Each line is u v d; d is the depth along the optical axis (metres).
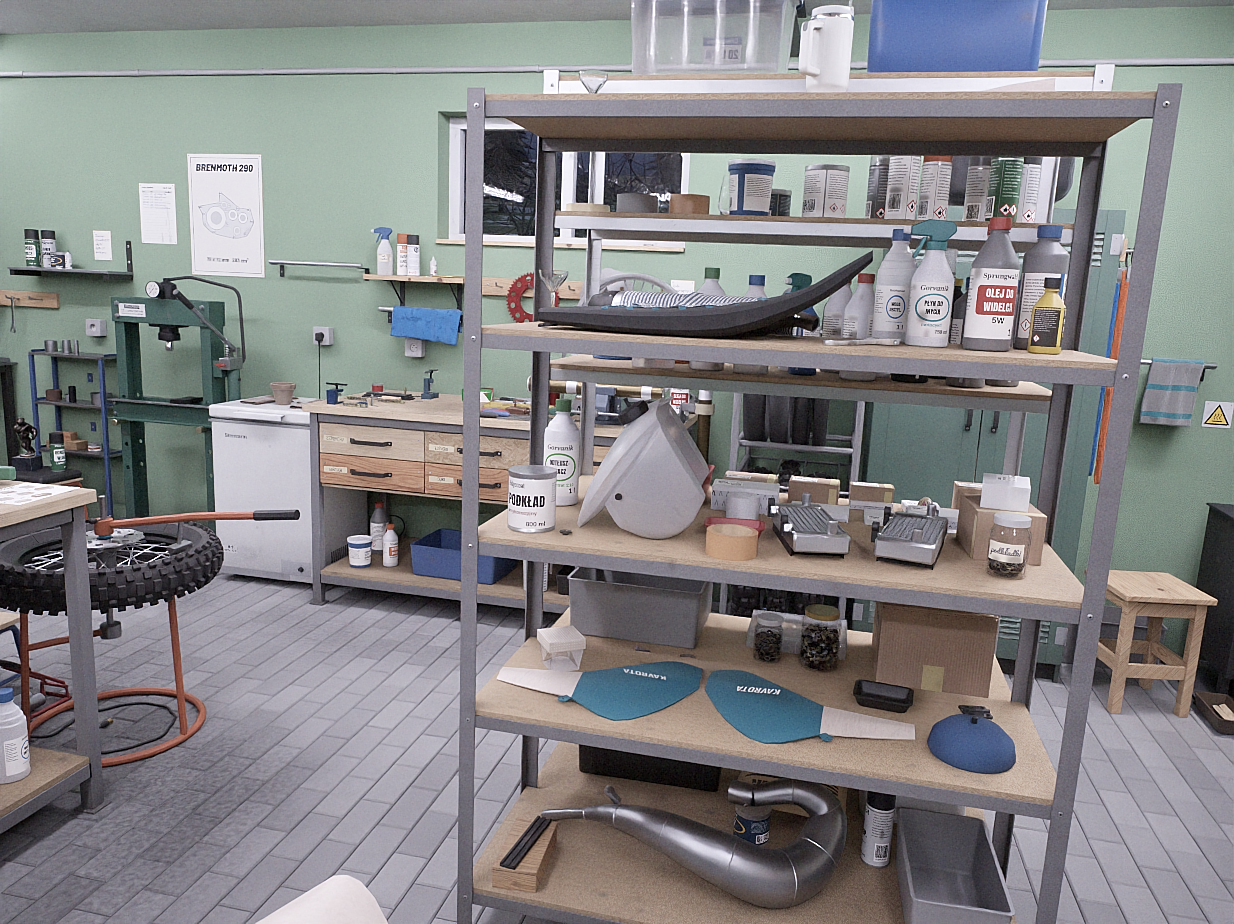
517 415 3.850
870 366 1.625
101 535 2.782
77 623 2.374
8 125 4.843
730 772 2.589
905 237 1.903
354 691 3.263
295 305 4.628
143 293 4.826
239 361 4.464
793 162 3.949
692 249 4.114
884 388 2.057
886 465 3.596
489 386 4.457
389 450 3.892
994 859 1.968
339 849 2.359
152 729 2.930
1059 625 3.546
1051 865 1.698
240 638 3.687
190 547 2.892
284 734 2.934
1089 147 1.855
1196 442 3.767
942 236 1.771
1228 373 3.696
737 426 3.527
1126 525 3.886
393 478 3.910
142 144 4.675
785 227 2.045
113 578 2.549
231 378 4.450
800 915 1.973
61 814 2.456
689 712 1.969
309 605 4.092
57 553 2.817
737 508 2.068
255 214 4.590
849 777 1.766
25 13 4.340
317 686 3.297
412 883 2.245
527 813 2.308
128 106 4.656
